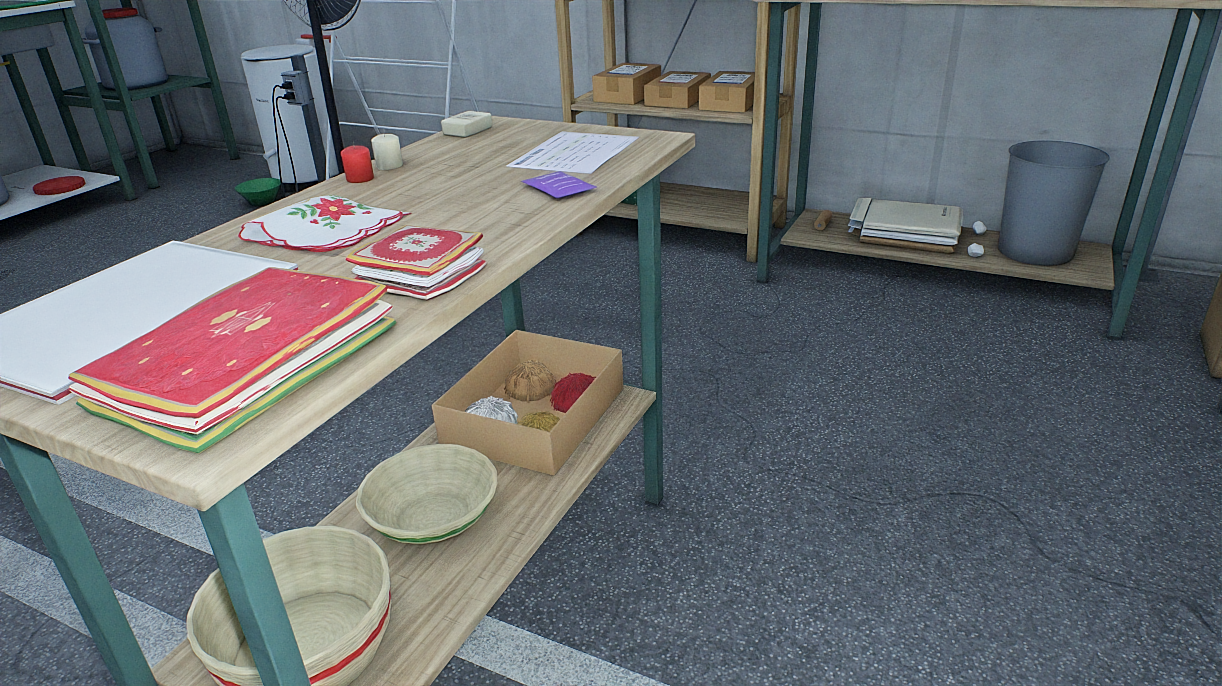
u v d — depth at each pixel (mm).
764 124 2652
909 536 1670
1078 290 2588
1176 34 2294
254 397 683
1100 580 1547
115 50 3796
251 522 740
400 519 1323
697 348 2372
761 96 2594
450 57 3141
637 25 3157
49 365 769
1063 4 1966
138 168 4229
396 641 1114
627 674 1407
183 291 902
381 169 1309
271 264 958
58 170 3828
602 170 1256
